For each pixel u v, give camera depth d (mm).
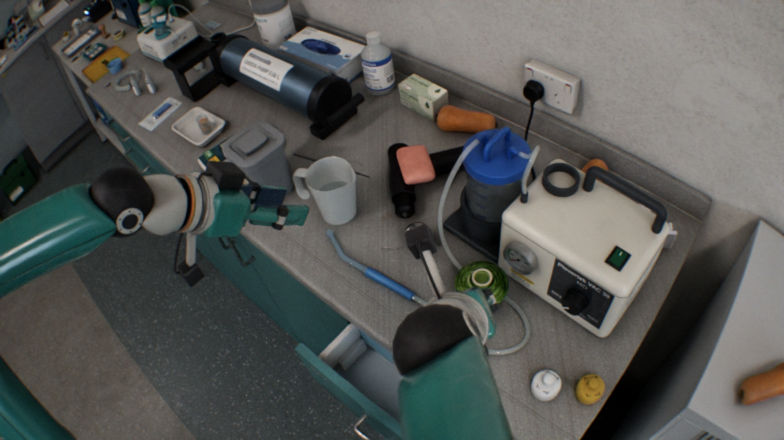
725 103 755
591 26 875
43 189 2673
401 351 394
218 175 549
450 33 1149
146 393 1804
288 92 1197
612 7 813
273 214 613
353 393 869
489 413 300
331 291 962
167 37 1496
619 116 969
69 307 2098
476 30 1088
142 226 481
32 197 2648
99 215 441
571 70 982
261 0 1389
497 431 287
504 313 892
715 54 709
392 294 944
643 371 1478
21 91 2298
